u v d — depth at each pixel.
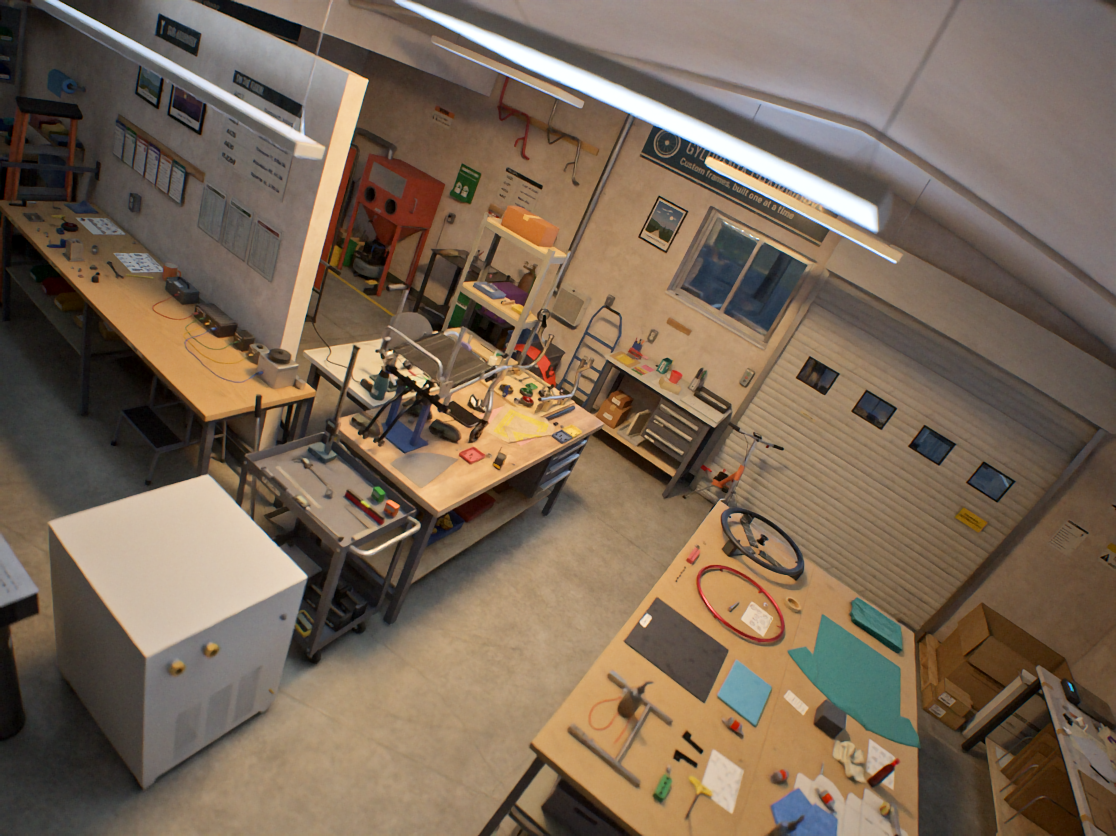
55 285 3.596
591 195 5.964
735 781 2.148
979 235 3.793
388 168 6.423
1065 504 4.551
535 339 6.335
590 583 4.171
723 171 3.389
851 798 2.278
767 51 2.369
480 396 3.842
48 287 3.655
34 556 2.588
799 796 2.190
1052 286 3.586
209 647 1.845
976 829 3.536
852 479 5.310
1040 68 1.190
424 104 6.661
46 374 3.594
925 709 4.438
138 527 2.003
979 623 4.601
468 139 6.490
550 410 4.048
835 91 2.587
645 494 5.566
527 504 4.256
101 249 3.484
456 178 6.676
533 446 3.582
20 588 1.651
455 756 2.703
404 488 2.803
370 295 6.841
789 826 1.900
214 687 2.042
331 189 2.949
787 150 1.030
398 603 3.081
